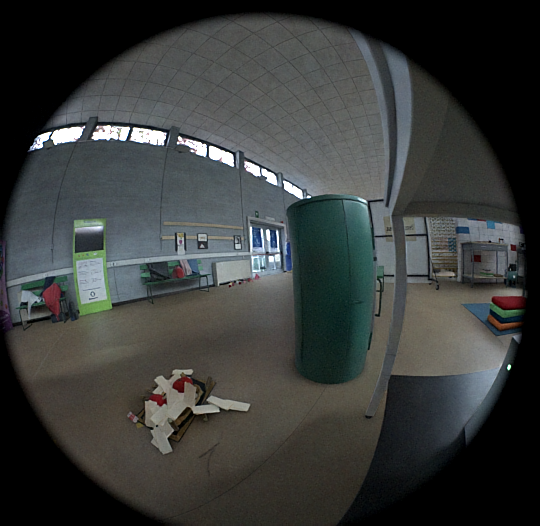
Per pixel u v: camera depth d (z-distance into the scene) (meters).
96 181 2.016
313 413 0.522
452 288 1.603
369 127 3.333
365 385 0.606
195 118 3.174
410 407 0.223
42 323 0.972
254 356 1.066
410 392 0.274
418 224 2.078
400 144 0.097
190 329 1.599
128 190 2.758
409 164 0.106
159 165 3.261
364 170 6.648
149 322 1.792
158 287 3.598
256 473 0.261
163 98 1.920
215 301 2.883
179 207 3.930
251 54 1.102
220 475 0.243
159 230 3.560
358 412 0.457
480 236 1.160
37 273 1.026
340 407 0.518
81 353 0.761
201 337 1.404
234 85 2.136
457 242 1.789
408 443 0.122
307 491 0.167
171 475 0.192
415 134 0.058
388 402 0.282
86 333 1.180
